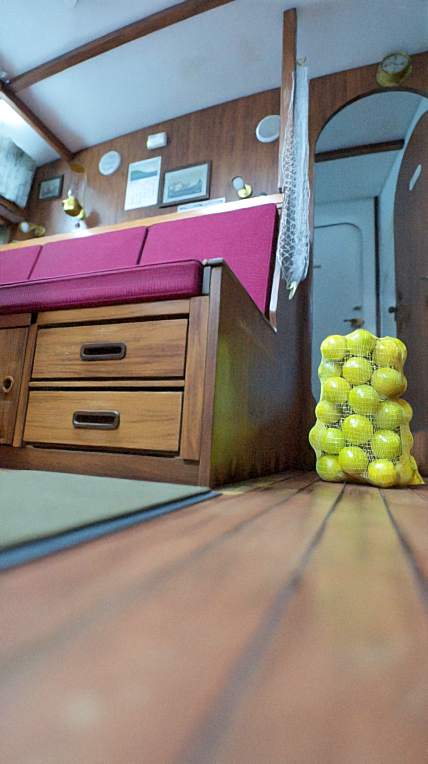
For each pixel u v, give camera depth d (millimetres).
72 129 2332
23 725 107
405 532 405
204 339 724
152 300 785
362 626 180
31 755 97
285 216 1397
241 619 180
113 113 2227
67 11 1712
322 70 1915
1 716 110
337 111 1893
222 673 137
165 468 721
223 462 736
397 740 109
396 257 2292
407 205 2118
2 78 1981
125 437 748
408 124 2167
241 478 844
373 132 2251
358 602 208
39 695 119
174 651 149
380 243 2743
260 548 308
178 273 756
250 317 925
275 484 852
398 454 929
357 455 927
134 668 136
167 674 134
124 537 317
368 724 115
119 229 1812
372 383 974
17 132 2338
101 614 177
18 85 2014
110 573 231
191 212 1680
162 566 249
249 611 189
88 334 828
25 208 2530
